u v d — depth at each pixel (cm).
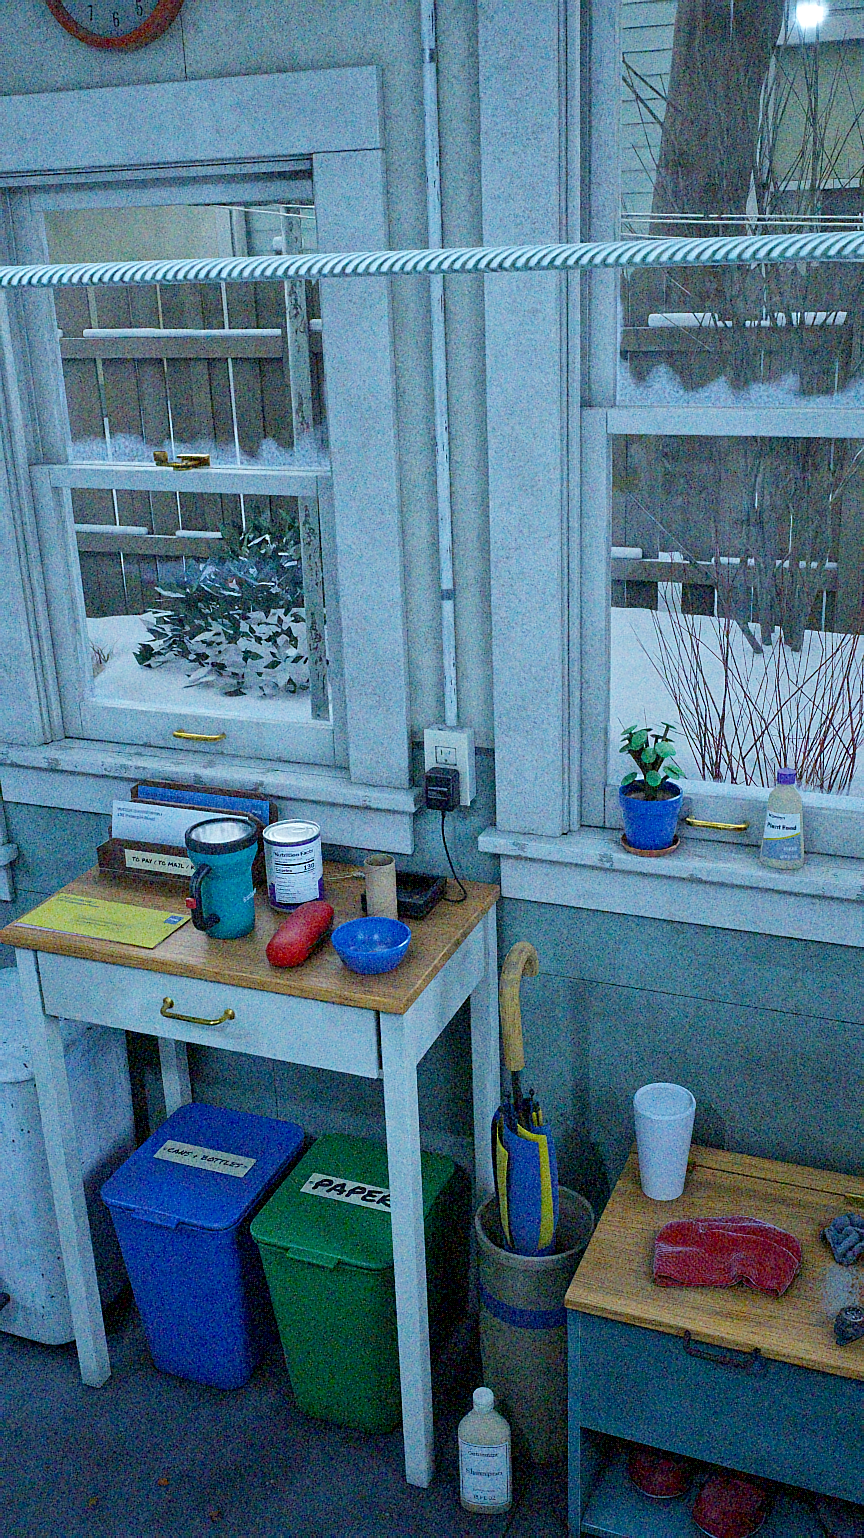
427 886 219.1
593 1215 218.2
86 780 245.9
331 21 188.5
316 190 194.9
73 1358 250.0
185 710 241.5
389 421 202.4
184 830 225.4
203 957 202.8
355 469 206.8
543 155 182.2
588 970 223.0
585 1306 192.9
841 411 185.5
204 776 232.0
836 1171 218.6
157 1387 242.9
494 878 223.8
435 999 204.8
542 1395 218.7
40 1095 223.8
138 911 216.7
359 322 199.0
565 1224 226.1
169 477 225.4
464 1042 236.7
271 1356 248.7
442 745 214.8
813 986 209.6
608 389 198.9
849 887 197.0
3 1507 221.1
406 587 212.4
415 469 205.5
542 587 202.2
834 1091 214.1
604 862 209.9
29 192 222.4
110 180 211.2
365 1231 221.0
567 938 222.5
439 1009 206.8
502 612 205.8
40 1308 247.1
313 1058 199.7
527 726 210.5
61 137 206.4
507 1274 212.7
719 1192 213.1
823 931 204.2
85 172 210.5
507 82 180.9
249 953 203.4
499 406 195.6
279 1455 228.5
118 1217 232.4
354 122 189.8
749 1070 218.3
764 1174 216.7
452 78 185.2
